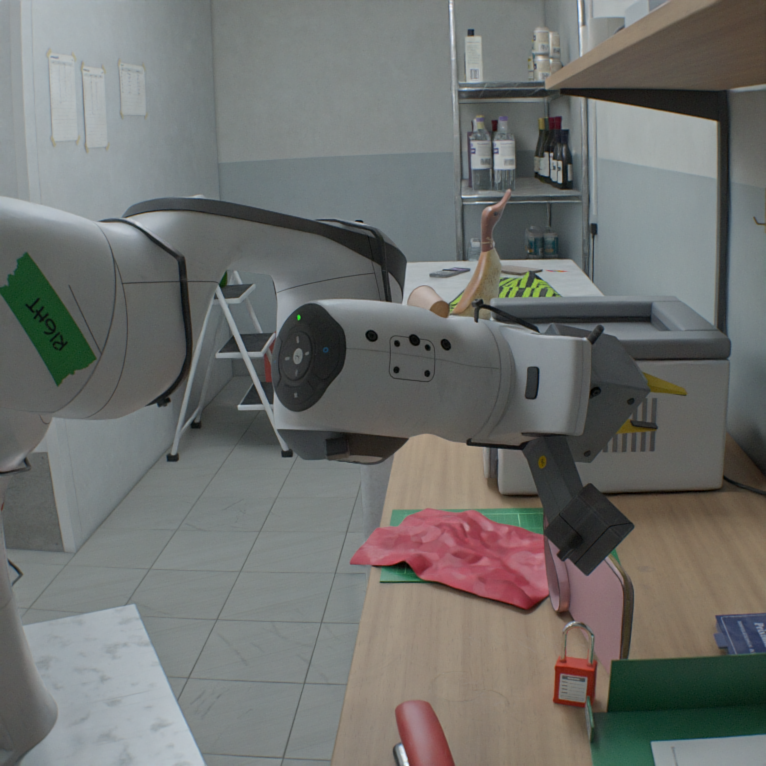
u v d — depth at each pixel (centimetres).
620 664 78.7
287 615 251.3
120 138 337.8
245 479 356.3
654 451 128.8
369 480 202.2
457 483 139.4
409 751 69.1
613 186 274.1
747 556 109.4
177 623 247.6
